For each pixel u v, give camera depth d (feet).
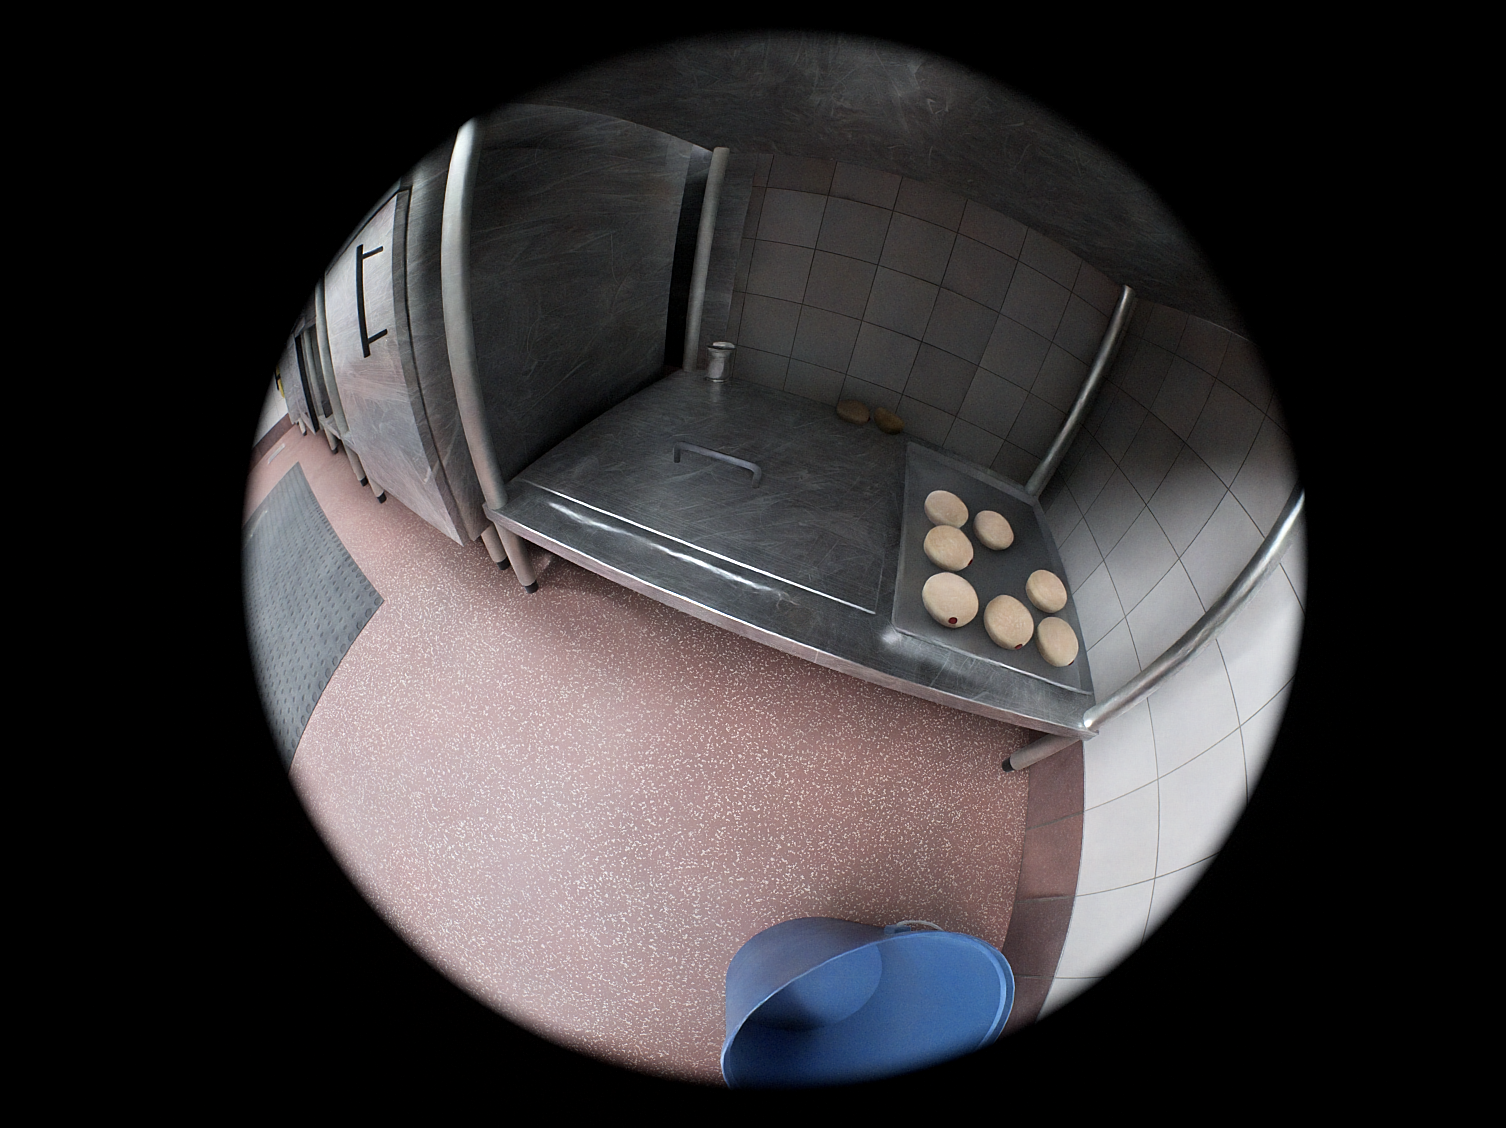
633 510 1.646
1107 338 1.645
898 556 1.839
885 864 1.388
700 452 1.858
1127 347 1.639
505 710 1.555
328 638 1.238
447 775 1.187
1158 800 0.717
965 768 1.798
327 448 2.550
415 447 1.181
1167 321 1.089
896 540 1.923
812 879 1.313
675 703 1.841
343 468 2.378
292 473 1.972
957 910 1.175
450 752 1.278
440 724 1.352
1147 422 1.476
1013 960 0.791
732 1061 0.281
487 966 0.508
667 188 1.691
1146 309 1.298
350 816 0.645
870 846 1.456
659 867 1.244
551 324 1.609
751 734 1.805
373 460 1.551
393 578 1.810
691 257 2.471
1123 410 1.755
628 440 2.036
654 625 2.136
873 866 1.379
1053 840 1.233
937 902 1.222
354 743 0.972
